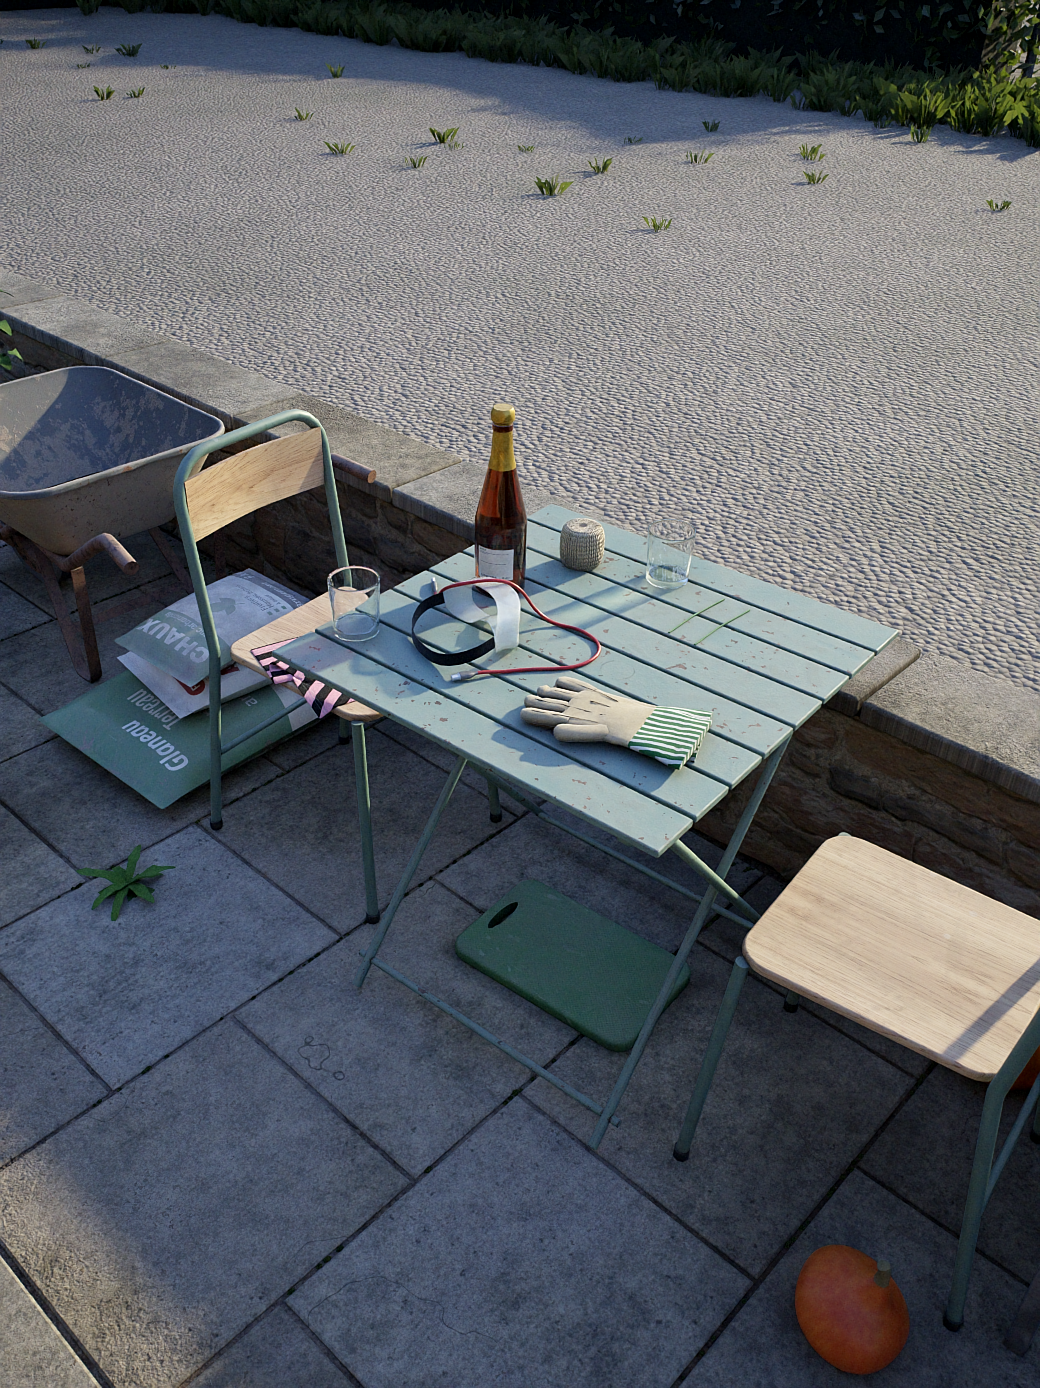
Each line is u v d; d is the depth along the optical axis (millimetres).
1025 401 4867
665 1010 2209
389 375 4917
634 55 12002
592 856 2548
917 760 2170
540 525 2220
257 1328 1712
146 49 12851
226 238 6605
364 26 13605
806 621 1952
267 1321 1720
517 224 7036
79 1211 1852
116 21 14892
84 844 2536
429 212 7219
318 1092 2049
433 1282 1775
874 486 4150
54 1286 1755
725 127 9885
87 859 2499
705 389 4882
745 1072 2100
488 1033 2085
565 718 1668
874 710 2156
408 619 1924
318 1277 1777
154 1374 1657
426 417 4556
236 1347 1689
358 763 2189
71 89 10574
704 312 5732
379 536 3004
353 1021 2169
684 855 1708
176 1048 2116
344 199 7436
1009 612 3460
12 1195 1871
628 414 4636
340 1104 2024
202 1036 2132
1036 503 4072
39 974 2241
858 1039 2170
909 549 3768
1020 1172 1952
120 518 2948
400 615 1933
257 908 2396
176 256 6283
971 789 2116
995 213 7596
